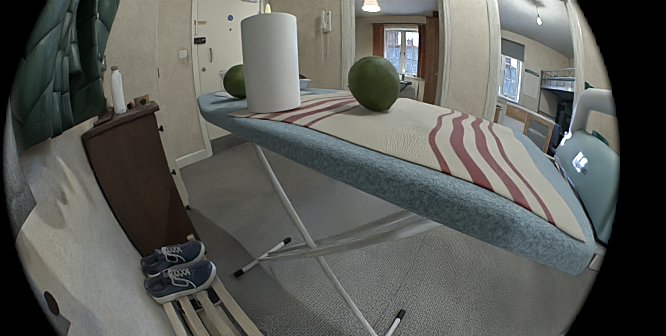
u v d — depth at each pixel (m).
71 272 0.091
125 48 0.648
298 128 0.173
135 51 0.713
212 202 1.381
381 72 0.197
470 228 0.075
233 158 2.100
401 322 0.577
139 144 0.517
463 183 0.086
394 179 0.104
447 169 0.099
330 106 0.266
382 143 0.137
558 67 1.091
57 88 0.084
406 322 0.571
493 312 0.426
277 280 0.831
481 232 0.070
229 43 1.860
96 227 0.292
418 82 4.048
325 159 0.136
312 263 0.931
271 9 1.959
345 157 0.126
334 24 1.527
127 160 0.489
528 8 0.716
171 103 1.616
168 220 0.672
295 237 1.103
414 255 0.916
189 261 0.595
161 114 1.008
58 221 0.112
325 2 1.475
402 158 0.114
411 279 0.779
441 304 0.603
